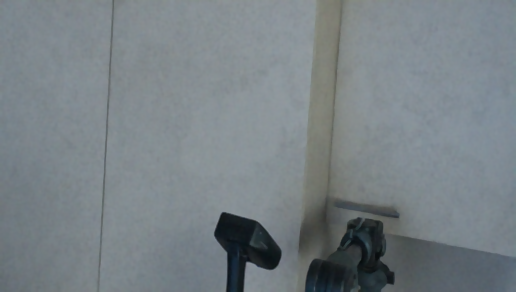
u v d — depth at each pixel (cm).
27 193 394.9
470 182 375.3
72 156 388.7
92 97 384.8
